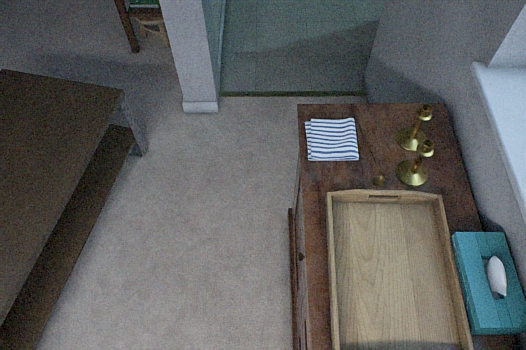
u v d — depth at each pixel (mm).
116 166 1952
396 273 1006
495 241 976
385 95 2015
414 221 1077
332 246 1005
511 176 930
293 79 2457
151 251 1905
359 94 2389
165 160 2165
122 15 2350
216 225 1971
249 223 1975
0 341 1550
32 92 1817
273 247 1911
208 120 2301
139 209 2018
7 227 1482
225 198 2046
